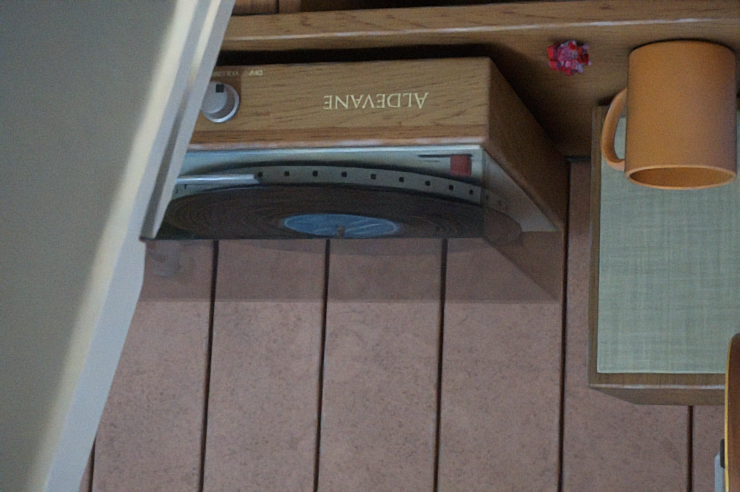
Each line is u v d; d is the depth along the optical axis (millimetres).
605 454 1579
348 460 1648
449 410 1629
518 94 1396
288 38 1268
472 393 1626
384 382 1652
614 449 1577
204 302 1722
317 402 1671
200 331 1717
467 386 1629
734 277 1315
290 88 1280
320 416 1674
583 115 1455
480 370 1628
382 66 1262
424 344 1648
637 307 1342
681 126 1206
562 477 1589
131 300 56
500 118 1273
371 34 1249
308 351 1681
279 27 1270
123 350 1737
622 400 1584
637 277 1347
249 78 1292
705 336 1316
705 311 1320
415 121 1247
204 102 1276
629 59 1252
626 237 1356
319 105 1271
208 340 1716
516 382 1616
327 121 1267
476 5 1229
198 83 51
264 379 1689
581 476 1581
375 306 1670
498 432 1612
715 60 1220
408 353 1651
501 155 1279
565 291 1630
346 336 1672
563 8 1209
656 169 1278
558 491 1588
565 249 1631
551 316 1618
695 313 1323
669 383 1324
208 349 1714
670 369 1322
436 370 1641
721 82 1219
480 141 1232
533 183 1400
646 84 1226
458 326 1642
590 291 1364
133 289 55
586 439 1586
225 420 1692
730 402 858
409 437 1635
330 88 1271
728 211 1327
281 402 1679
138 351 1732
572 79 1343
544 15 1212
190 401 1706
